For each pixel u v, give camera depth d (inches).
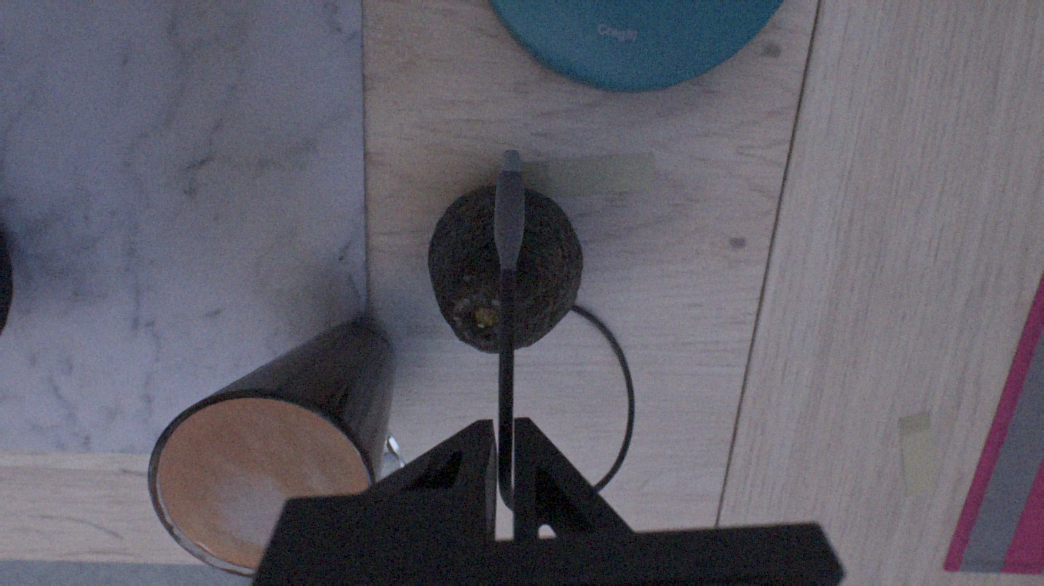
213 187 9.69
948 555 12.79
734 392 11.38
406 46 9.26
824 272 10.72
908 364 11.37
